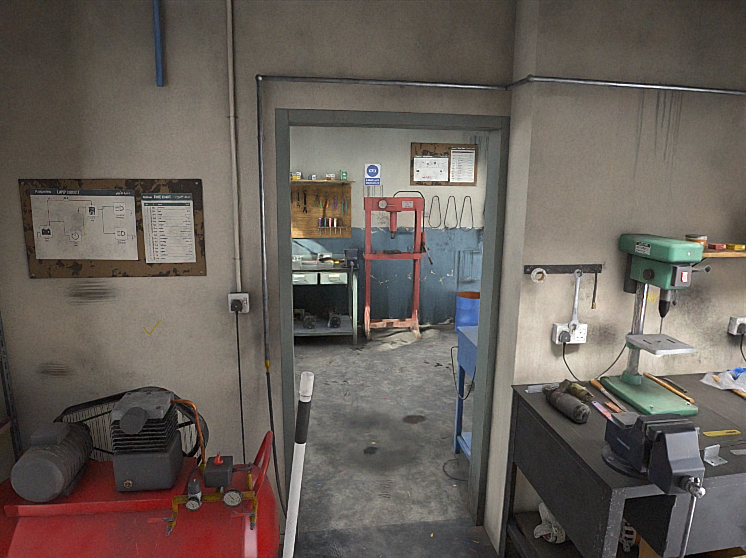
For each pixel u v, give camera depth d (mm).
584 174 2018
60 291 2022
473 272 6035
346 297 5868
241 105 1982
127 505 1631
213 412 2223
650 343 1918
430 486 2890
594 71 1938
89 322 2065
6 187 1913
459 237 5921
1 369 2025
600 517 1500
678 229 2132
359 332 5772
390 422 3655
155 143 1963
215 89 1955
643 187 2068
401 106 2073
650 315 2198
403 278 5922
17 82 1844
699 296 2216
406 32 2016
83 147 1926
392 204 5386
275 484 2339
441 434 3489
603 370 2219
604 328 2175
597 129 1988
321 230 5651
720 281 2218
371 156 5582
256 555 1638
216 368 2184
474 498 2572
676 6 1933
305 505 2704
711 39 1981
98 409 2144
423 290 5989
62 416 1808
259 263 2119
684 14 1944
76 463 1673
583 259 2094
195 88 1944
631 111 1994
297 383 4325
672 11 1934
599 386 2094
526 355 2146
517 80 2064
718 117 2055
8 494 1653
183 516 1644
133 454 1655
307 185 5528
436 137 5643
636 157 2037
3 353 1998
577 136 1982
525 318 2110
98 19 1843
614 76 1954
